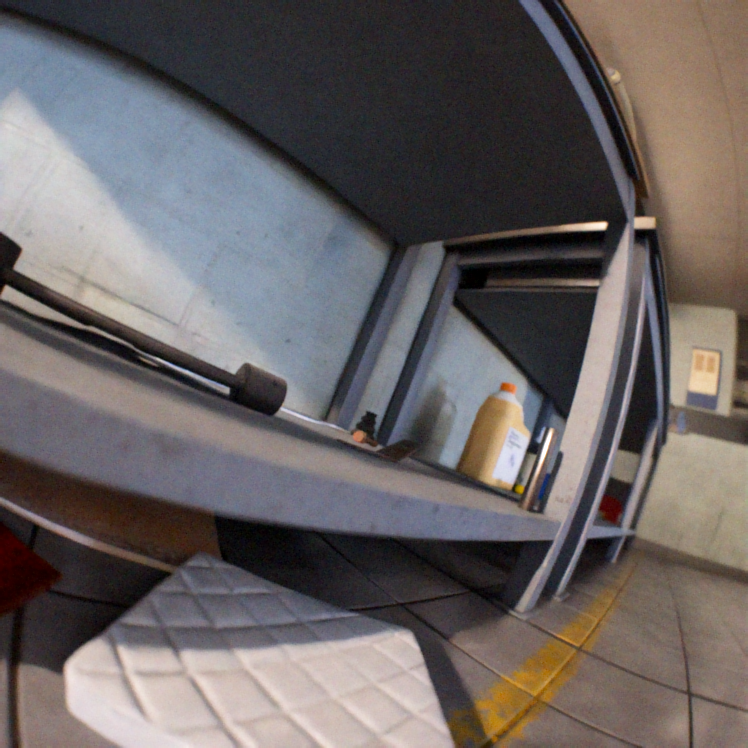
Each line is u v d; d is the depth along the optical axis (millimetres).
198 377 489
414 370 1082
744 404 2043
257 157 728
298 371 900
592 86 376
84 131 473
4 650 83
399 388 1101
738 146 927
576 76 328
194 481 130
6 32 212
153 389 195
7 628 98
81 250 541
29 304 322
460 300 1187
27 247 466
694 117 1020
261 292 803
